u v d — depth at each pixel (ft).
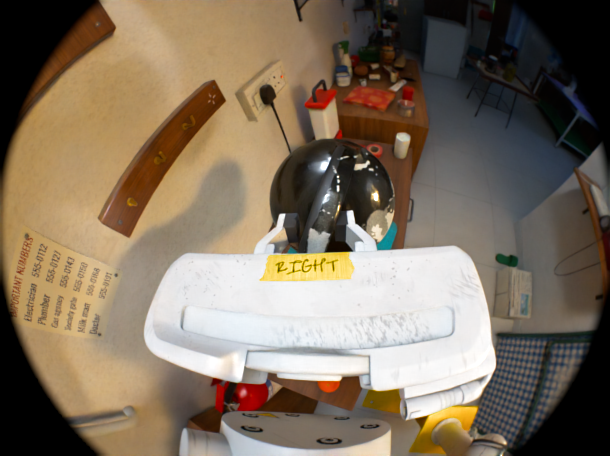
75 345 0.384
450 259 0.299
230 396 1.235
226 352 0.224
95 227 0.535
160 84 0.628
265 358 0.203
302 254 0.358
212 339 0.252
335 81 2.800
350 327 0.259
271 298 0.300
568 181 1.528
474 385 0.166
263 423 0.180
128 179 0.593
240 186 1.478
